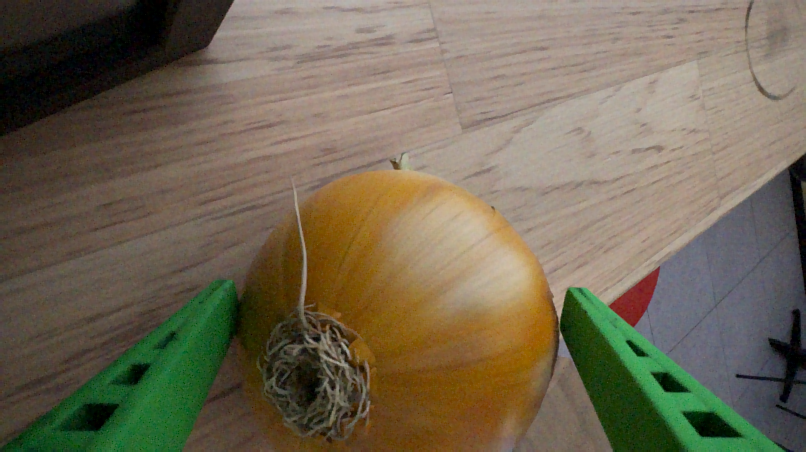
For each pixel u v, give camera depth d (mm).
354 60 142
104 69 93
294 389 78
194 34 101
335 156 138
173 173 114
